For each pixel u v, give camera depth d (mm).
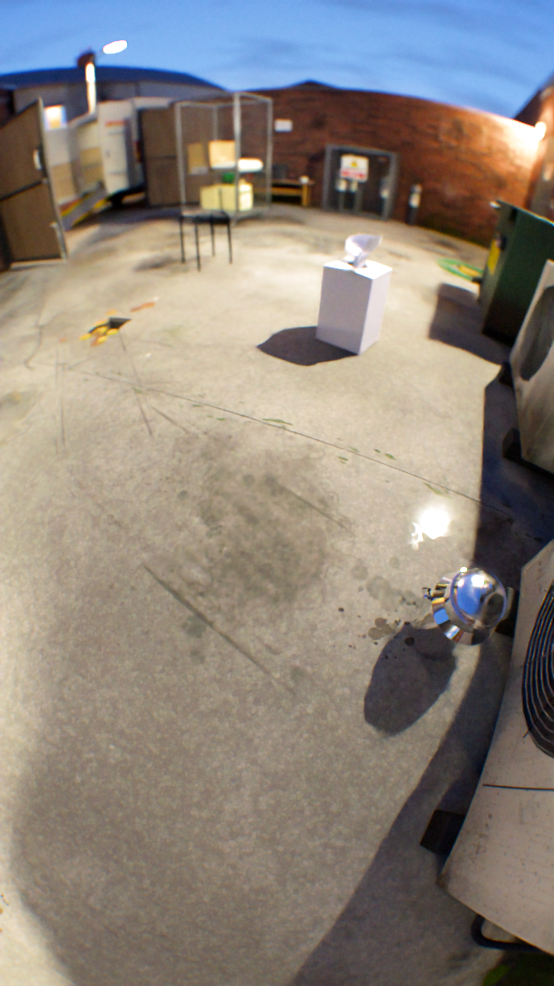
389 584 937
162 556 975
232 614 887
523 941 260
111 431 1262
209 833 570
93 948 311
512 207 1128
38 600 876
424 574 953
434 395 1428
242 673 801
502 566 963
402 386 1450
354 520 1054
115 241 3237
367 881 489
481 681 769
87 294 2153
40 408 1363
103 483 1119
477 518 1064
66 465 1166
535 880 221
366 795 625
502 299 1573
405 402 1385
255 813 604
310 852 545
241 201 3187
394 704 753
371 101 2714
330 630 866
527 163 2487
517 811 378
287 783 649
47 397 1407
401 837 553
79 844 509
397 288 2191
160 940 368
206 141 3583
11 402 1405
